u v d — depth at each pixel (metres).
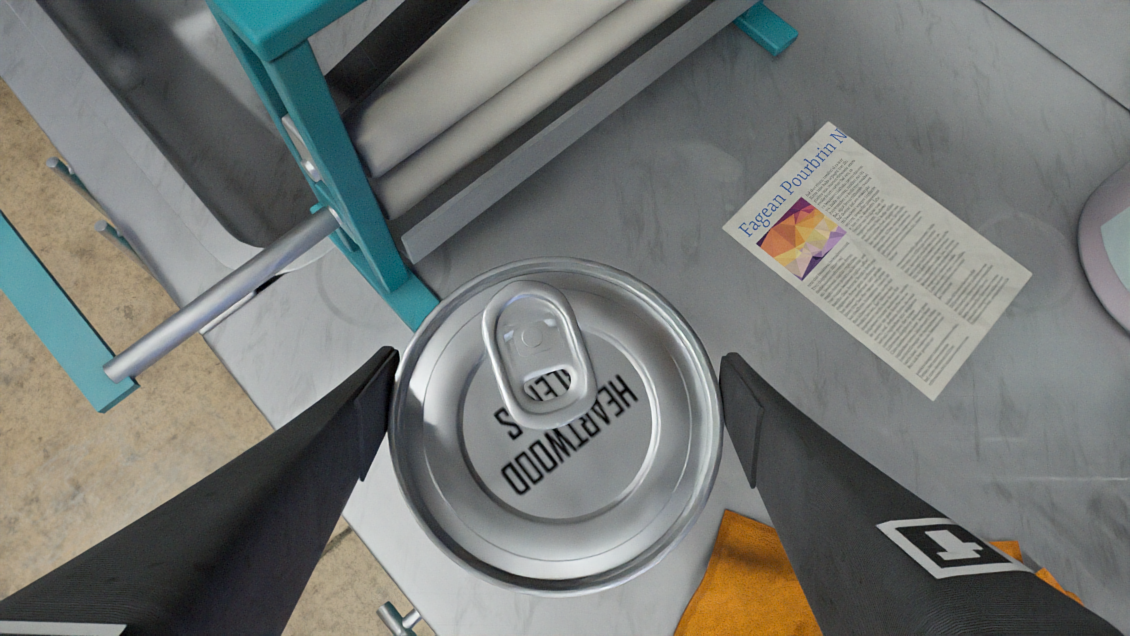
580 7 0.408
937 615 0.080
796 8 0.595
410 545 0.439
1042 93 0.570
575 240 0.514
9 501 1.304
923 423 0.473
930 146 0.550
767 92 0.564
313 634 1.239
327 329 0.486
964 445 0.468
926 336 0.494
